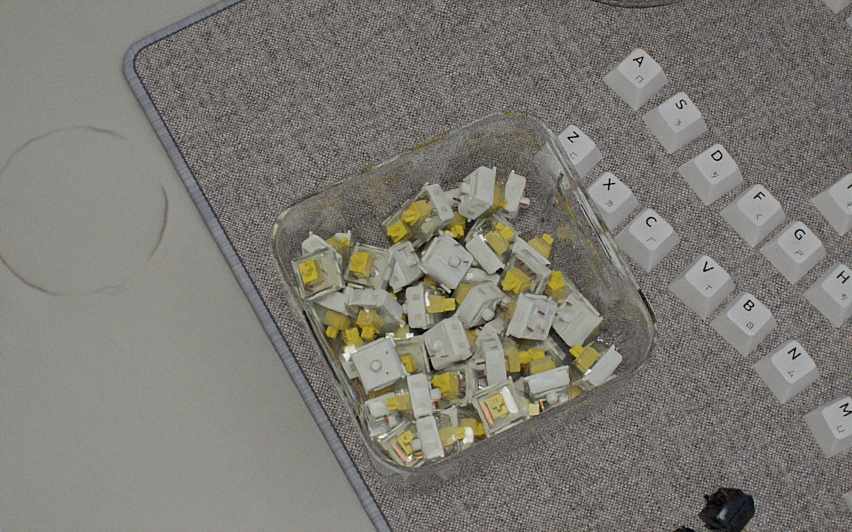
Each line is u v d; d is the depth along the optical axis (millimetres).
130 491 758
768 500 764
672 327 784
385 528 754
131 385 770
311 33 815
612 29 822
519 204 783
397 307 745
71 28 815
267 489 760
